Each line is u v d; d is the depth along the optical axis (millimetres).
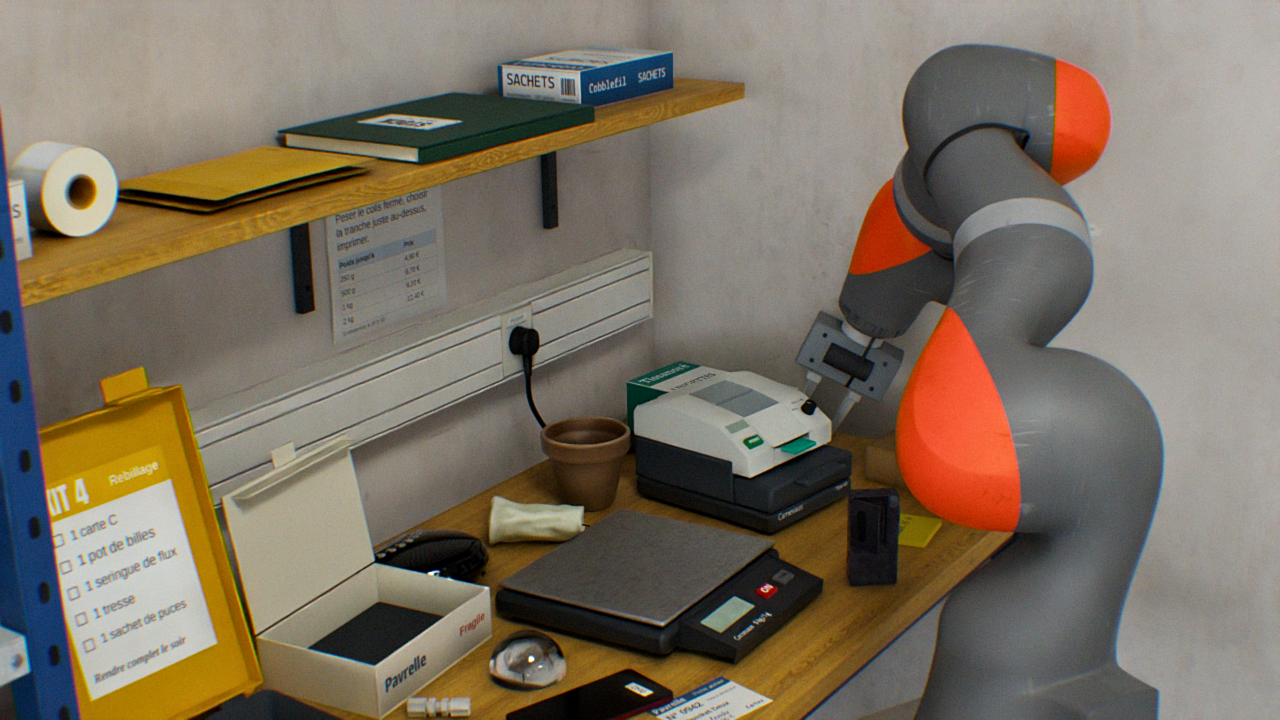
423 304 2264
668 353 2736
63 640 1247
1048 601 1610
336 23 2054
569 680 1832
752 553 2019
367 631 1911
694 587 1935
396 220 2194
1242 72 2136
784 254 2575
